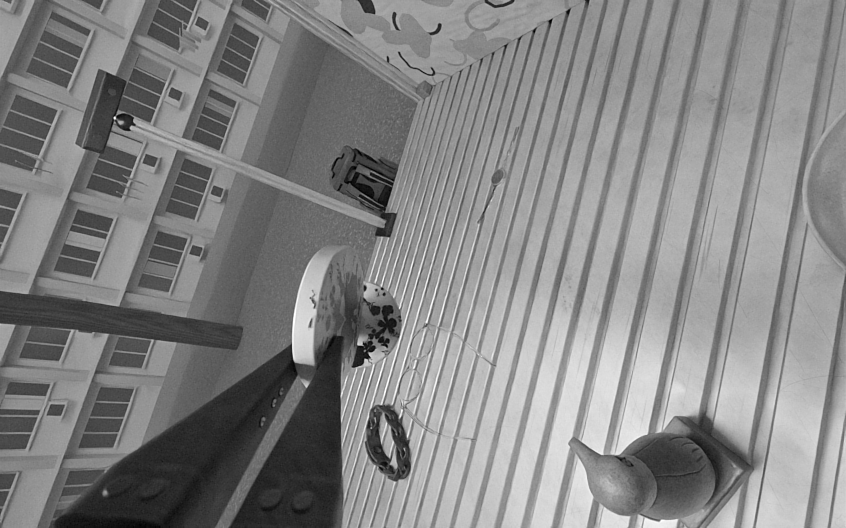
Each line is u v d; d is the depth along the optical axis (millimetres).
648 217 372
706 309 310
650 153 390
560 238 451
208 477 81
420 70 825
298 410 103
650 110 409
